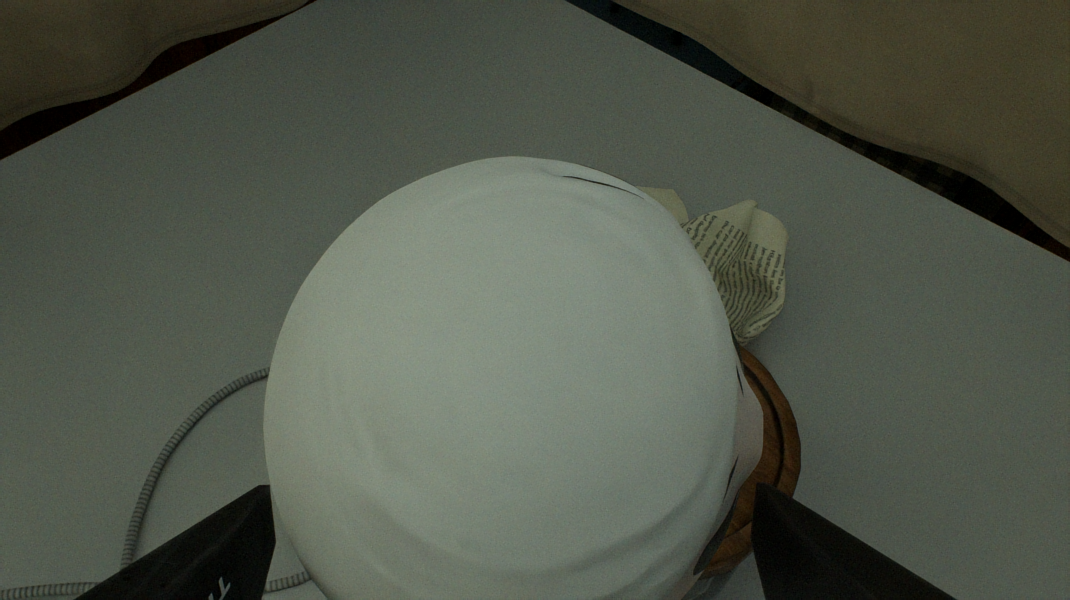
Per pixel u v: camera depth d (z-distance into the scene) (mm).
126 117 578
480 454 85
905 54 558
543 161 111
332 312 96
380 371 89
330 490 92
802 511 112
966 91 559
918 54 554
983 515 434
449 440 86
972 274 540
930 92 569
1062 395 485
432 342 88
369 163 567
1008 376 491
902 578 94
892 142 608
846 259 541
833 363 488
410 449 87
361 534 91
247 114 589
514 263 91
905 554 418
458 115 604
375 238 99
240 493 415
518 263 91
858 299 520
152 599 89
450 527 86
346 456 90
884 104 589
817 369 485
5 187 530
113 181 540
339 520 93
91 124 572
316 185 550
